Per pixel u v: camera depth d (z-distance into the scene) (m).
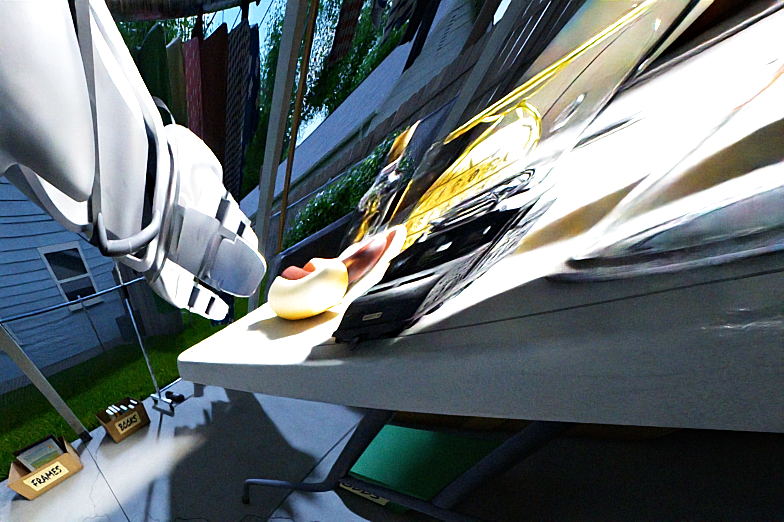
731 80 0.273
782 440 0.678
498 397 0.120
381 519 0.665
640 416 0.109
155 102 0.144
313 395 0.176
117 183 0.119
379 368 0.139
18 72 0.081
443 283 0.129
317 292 0.201
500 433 0.798
